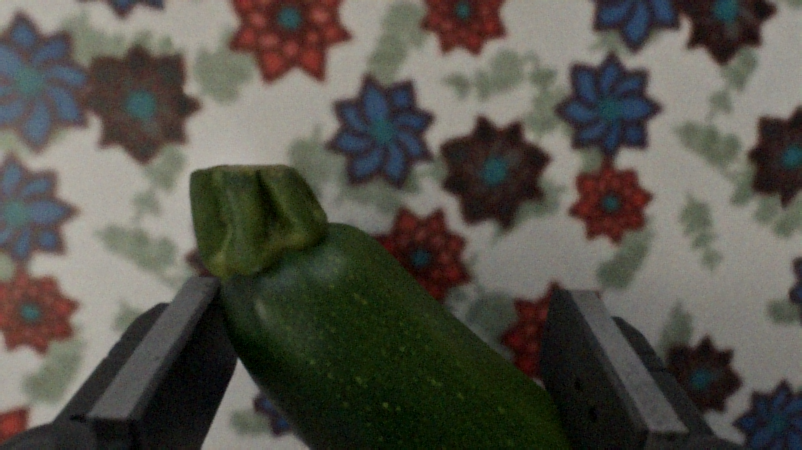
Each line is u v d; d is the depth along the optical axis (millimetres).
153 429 66
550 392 98
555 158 113
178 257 108
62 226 105
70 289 107
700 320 120
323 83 107
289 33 105
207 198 81
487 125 111
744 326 121
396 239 112
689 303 119
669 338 120
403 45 107
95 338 108
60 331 108
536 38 110
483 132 111
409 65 108
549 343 99
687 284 119
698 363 121
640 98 113
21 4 100
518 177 113
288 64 106
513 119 111
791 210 119
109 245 107
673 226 117
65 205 105
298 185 88
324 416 78
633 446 65
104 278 107
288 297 77
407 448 77
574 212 115
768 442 125
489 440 80
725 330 121
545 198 114
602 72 112
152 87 104
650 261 117
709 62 114
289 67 106
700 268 119
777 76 115
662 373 80
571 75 111
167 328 78
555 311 96
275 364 77
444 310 94
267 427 114
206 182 81
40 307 107
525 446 82
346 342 76
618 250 116
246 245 77
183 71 104
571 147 113
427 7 107
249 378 112
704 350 121
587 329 83
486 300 115
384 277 83
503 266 114
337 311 77
